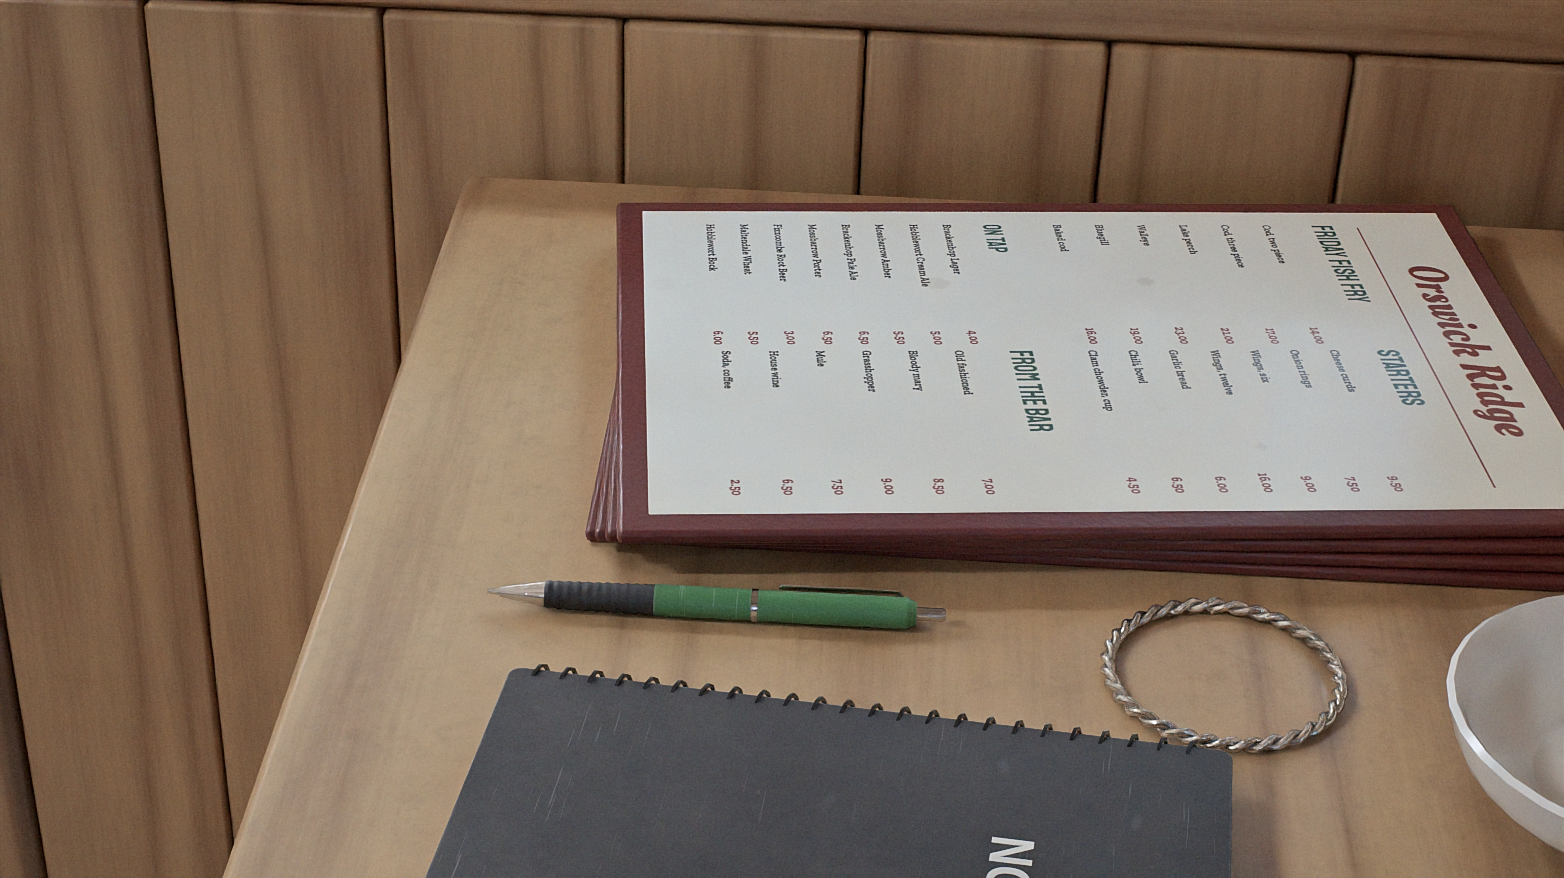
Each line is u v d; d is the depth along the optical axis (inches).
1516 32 40.35
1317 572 32.44
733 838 27.31
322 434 45.44
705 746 28.61
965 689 30.40
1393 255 38.43
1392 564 32.37
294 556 46.86
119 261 43.81
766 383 34.71
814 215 38.98
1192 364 35.48
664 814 27.61
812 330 35.98
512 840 27.18
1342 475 33.16
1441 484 33.04
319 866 27.43
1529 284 39.48
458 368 36.39
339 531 46.52
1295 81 40.98
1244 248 38.48
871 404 34.33
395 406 35.47
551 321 37.61
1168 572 32.58
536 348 36.93
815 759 28.47
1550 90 40.83
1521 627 29.89
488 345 36.96
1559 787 28.71
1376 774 29.26
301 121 42.25
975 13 40.66
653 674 30.48
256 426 45.42
